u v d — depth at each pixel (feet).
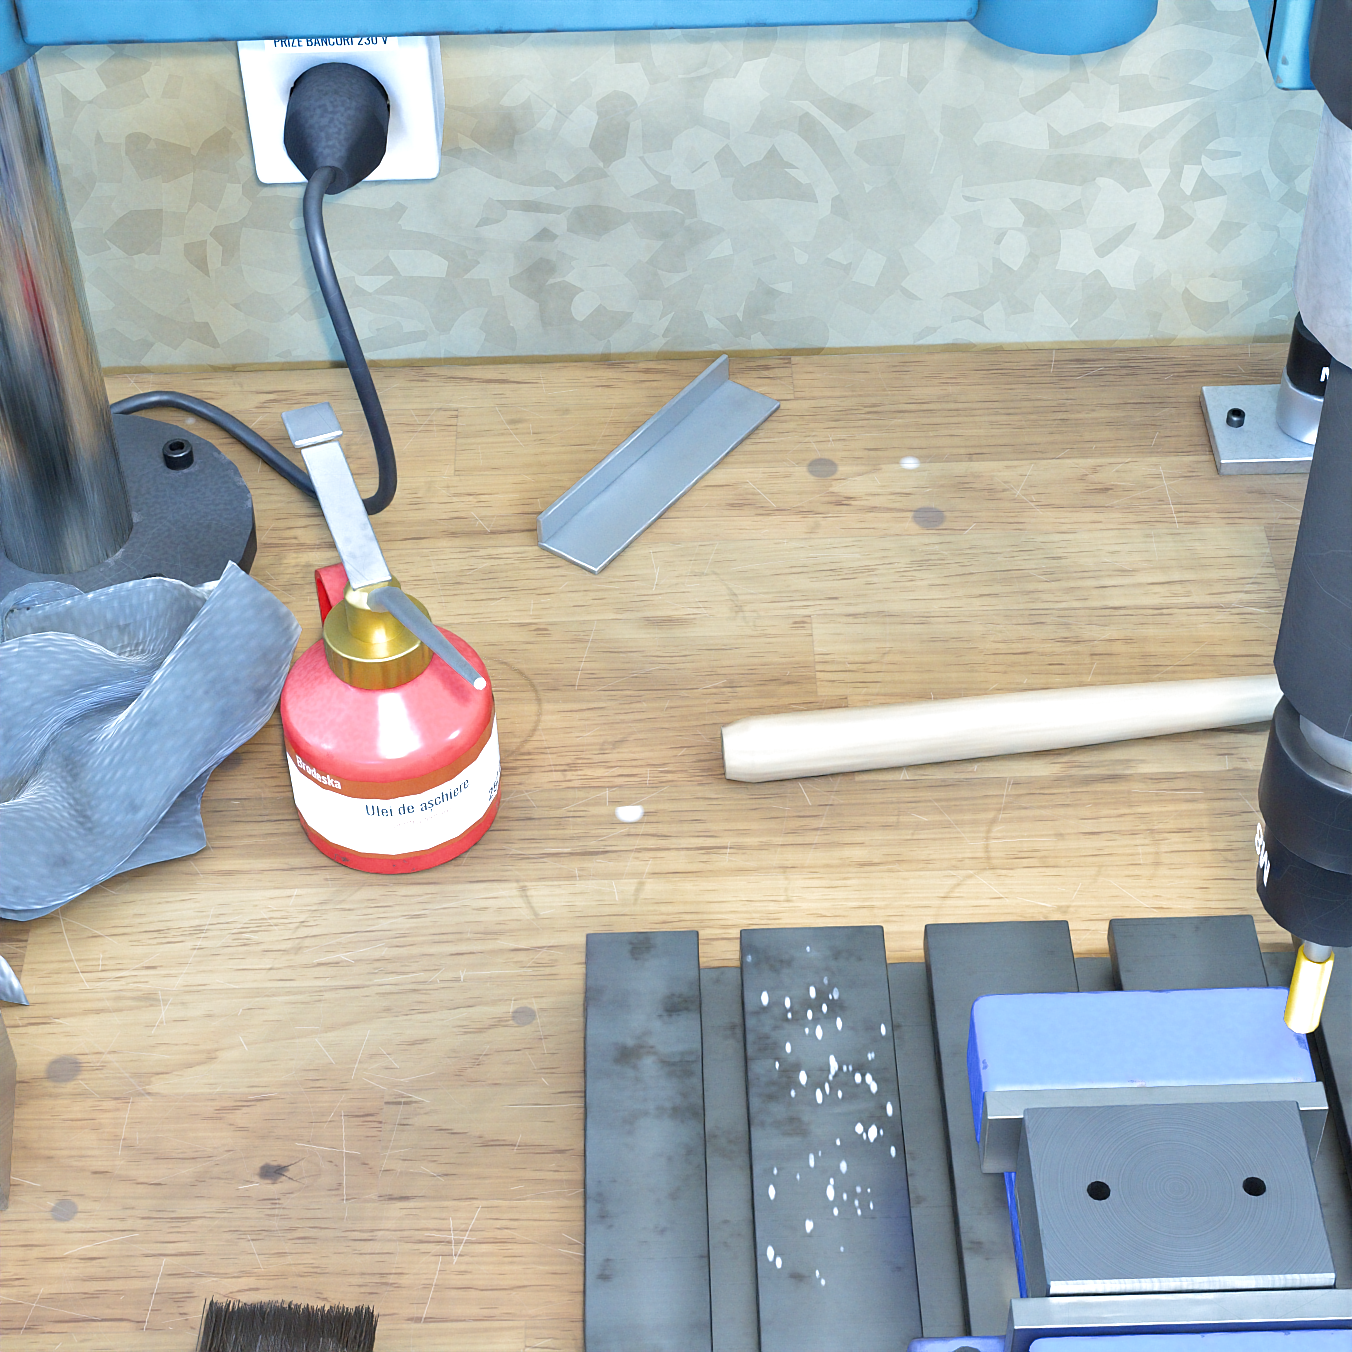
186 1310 2.768
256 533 3.619
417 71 3.367
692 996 2.926
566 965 3.082
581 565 3.554
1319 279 1.483
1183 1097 2.603
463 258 3.796
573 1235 2.824
